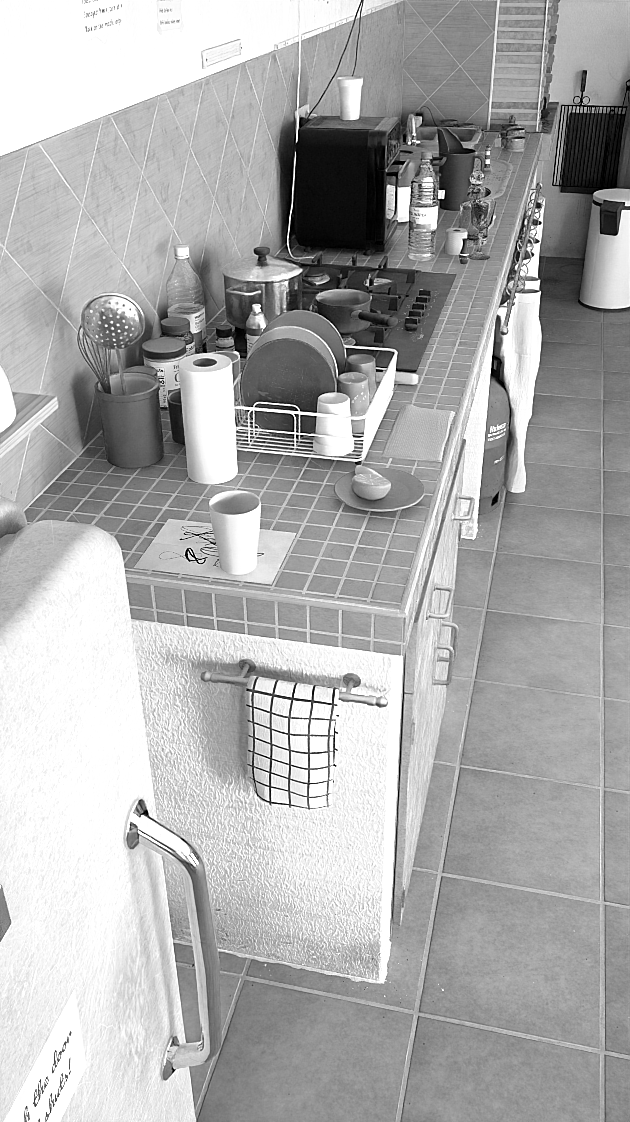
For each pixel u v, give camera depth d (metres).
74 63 1.858
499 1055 1.937
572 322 5.490
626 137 5.906
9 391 1.344
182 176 2.412
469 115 5.194
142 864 0.825
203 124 2.507
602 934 2.168
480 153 4.699
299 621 1.629
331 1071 1.912
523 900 2.243
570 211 6.405
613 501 3.788
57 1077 0.703
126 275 2.167
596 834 2.404
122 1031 0.826
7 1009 0.616
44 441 1.896
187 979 2.080
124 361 2.210
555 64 5.996
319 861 1.919
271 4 2.955
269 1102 1.862
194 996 2.047
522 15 4.918
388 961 2.113
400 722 1.826
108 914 0.763
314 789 1.732
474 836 2.401
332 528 1.790
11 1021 0.623
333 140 3.075
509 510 3.735
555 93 6.076
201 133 2.500
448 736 2.697
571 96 6.065
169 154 2.319
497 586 3.307
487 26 4.966
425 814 2.461
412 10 5.005
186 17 2.347
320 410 1.954
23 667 0.584
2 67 1.631
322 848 1.898
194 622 1.681
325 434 1.968
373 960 2.038
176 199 2.392
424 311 2.726
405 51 5.108
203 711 1.783
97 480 1.949
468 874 2.305
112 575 0.694
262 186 3.047
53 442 1.932
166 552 1.721
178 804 1.927
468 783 2.549
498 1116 1.838
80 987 0.726
